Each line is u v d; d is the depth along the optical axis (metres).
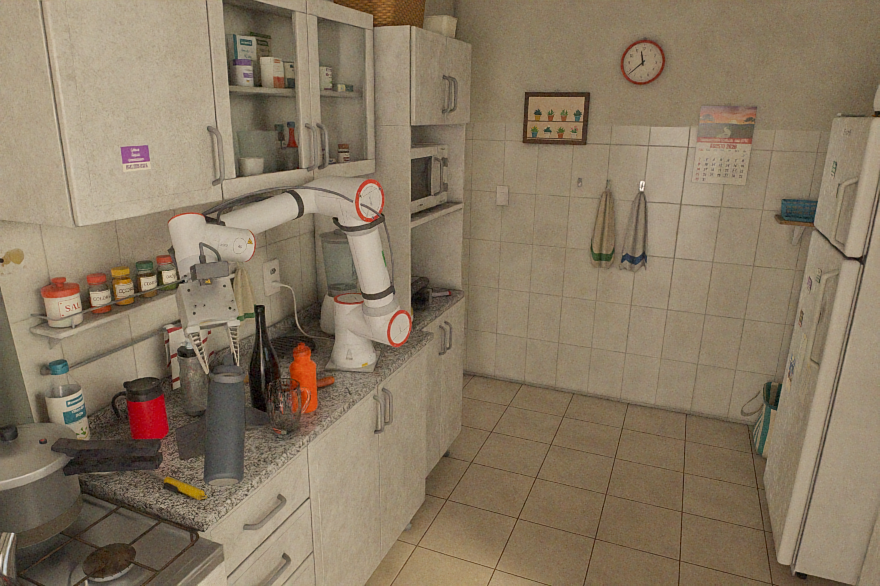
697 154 3.118
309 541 1.665
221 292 1.271
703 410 3.463
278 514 1.505
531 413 3.495
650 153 3.212
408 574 2.262
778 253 3.097
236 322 1.279
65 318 1.331
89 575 1.057
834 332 1.955
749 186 3.068
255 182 1.589
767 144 2.986
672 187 3.214
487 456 3.053
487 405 3.585
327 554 1.768
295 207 1.630
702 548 2.409
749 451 3.113
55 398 1.341
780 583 2.224
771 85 2.913
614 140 3.266
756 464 2.996
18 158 1.152
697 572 2.280
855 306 1.921
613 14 3.102
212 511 1.247
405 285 2.283
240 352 2.030
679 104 3.094
